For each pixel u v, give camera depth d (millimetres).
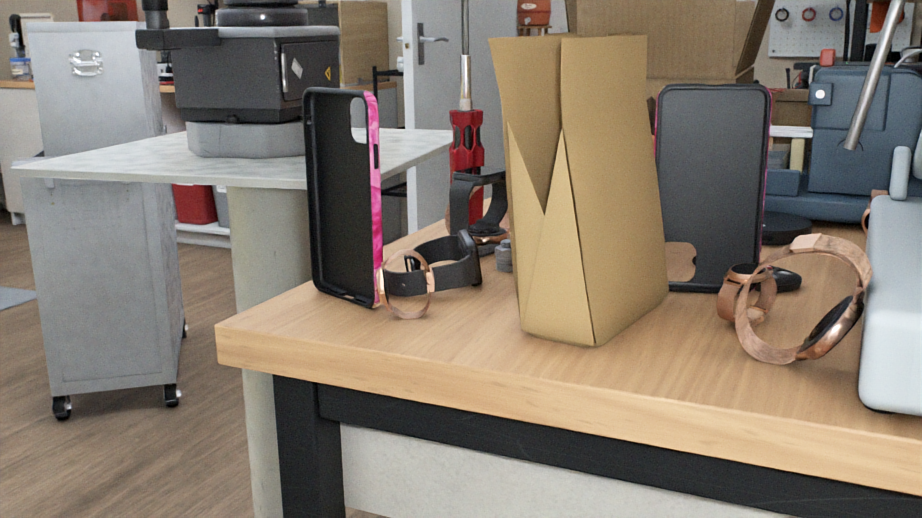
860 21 2259
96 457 2245
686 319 598
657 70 1055
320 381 571
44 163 1170
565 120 519
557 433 535
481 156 858
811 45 3470
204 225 4393
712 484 500
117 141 2307
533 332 563
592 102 550
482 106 3737
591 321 587
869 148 841
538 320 558
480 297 650
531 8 5846
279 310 626
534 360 528
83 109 2266
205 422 2436
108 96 2274
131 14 4904
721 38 1014
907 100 817
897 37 3338
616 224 563
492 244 792
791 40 3496
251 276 1293
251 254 1283
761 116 623
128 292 2405
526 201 546
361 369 554
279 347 579
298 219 1280
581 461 533
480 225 769
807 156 936
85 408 2533
